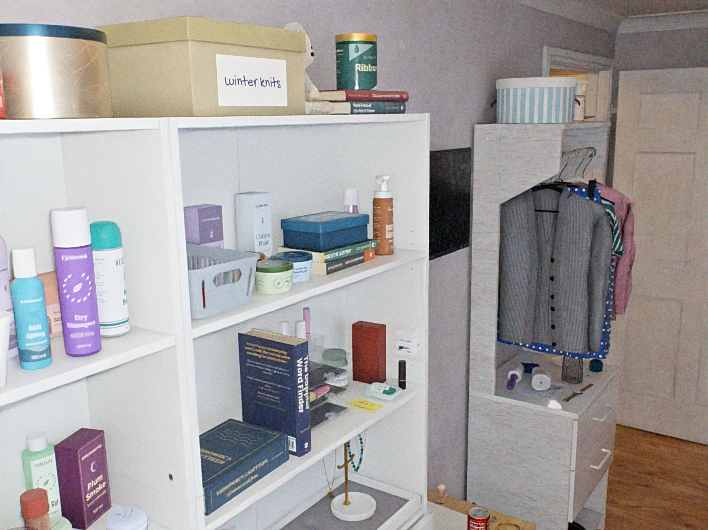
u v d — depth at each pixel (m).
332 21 1.786
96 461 1.217
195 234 1.368
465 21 2.385
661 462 3.675
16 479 1.170
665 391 3.924
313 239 1.507
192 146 1.407
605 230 2.342
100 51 0.981
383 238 1.679
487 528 2.075
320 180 1.765
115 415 1.229
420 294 1.772
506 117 2.462
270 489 1.336
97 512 1.226
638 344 3.962
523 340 2.581
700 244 3.676
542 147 2.367
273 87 1.249
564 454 2.530
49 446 1.182
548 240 2.489
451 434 2.660
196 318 1.175
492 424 2.675
